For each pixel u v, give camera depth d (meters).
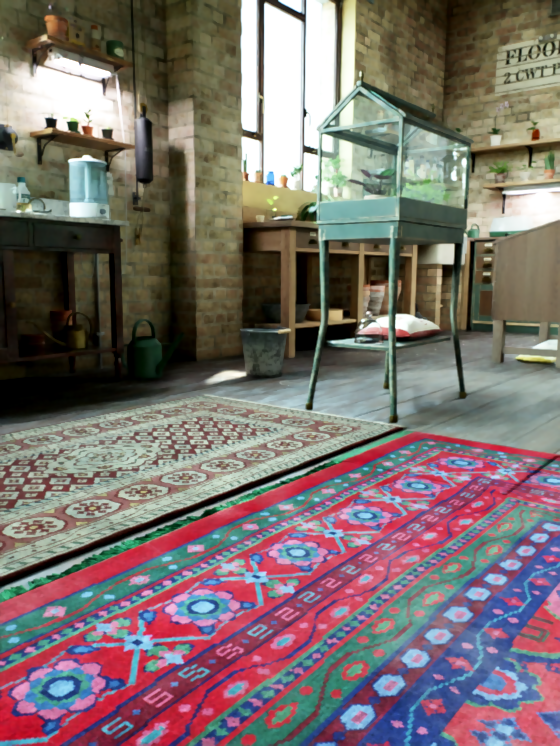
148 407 2.701
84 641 0.996
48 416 2.565
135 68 3.877
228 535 1.390
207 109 4.050
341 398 2.968
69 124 3.429
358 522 1.471
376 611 1.085
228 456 1.986
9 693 0.877
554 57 6.360
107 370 3.773
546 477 1.807
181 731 0.804
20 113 3.353
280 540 1.367
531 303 4.018
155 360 3.490
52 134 3.331
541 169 6.525
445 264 6.330
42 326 3.550
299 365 4.028
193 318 4.146
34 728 0.811
